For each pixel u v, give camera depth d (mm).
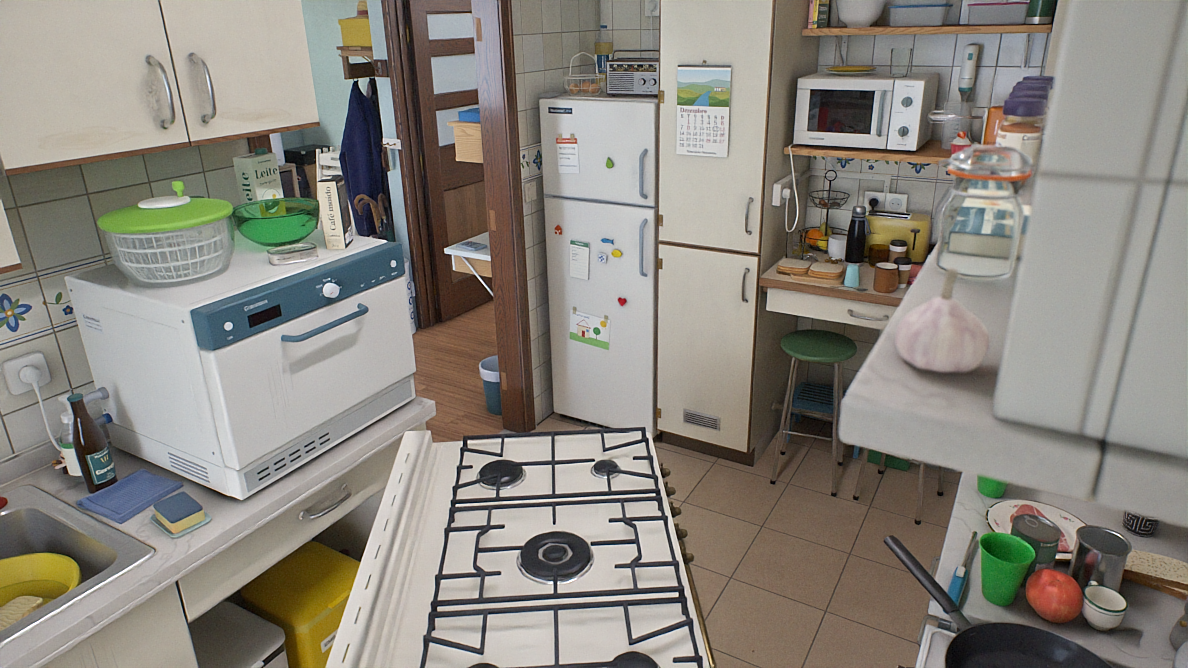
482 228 5236
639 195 3160
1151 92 331
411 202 4681
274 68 1831
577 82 3584
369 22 4390
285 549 1786
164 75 1571
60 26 1436
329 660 1180
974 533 1494
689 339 3257
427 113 4614
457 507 1600
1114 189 348
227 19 1712
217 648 1927
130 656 1499
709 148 2927
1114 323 365
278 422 1696
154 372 1663
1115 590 1332
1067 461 384
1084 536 1374
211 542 1565
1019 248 661
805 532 2957
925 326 450
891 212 3185
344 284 1789
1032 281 377
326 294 1736
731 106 2841
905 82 2733
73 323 1857
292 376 1708
